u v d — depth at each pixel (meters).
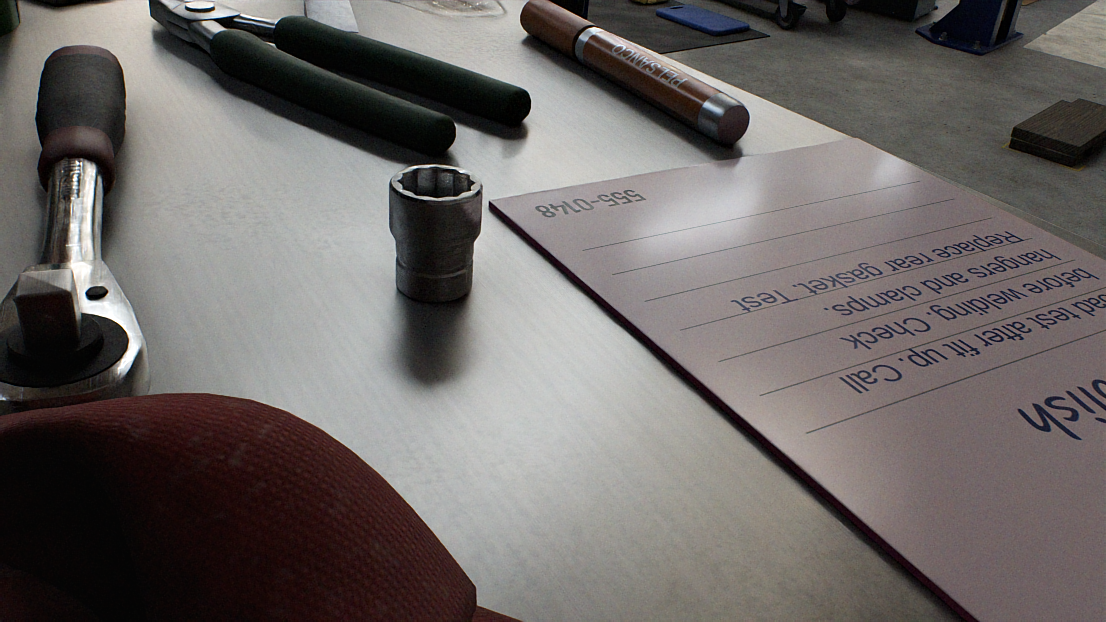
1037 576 0.185
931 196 0.331
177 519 0.117
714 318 0.254
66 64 0.322
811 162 0.348
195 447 0.121
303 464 0.127
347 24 0.433
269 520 0.120
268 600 0.117
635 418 0.220
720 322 0.253
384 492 0.137
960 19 4.889
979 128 3.900
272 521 0.121
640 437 0.215
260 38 0.409
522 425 0.215
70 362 0.193
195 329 0.236
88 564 0.134
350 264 0.268
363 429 0.210
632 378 0.233
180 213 0.285
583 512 0.194
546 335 0.246
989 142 3.775
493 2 0.502
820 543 0.191
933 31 5.017
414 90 0.381
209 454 0.121
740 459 0.211
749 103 0.403
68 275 0.194
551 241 0.283
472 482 0.198
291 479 0.125
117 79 0.324
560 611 0.172
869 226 0.308
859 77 4.337
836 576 0.184
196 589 0.117
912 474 0.208
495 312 0.253
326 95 0.349
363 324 0.244
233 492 0.120
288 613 0.116
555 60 0.430
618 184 0.320
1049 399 0.235
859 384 0.234
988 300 0.274
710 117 0.357
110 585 0.135
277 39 0.403
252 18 0.409
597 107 0.385
